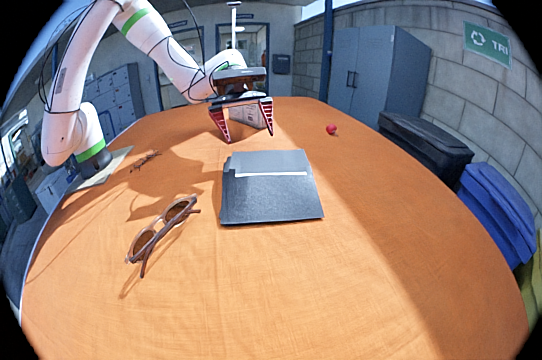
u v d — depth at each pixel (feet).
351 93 3.852
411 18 2.057
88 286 0.506
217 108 1.258
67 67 0.342
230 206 0.972
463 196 1.436
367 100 3.407
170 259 0.748
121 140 2.124
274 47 8.701
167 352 0.414
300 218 0.966
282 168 1.165
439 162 1.716
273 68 9.470
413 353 0.385
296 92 10.403
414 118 2.530
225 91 1.337
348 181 1.280
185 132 2.071
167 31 1.019
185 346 0.453
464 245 0.763
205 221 0.953
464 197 1.421
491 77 0.990
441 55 1.966
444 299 0.535
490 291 0.433
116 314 0.464
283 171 1.150
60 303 0.322
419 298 0.580
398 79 2.625
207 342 0.484
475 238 0.787
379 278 0.696
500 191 0.902
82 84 0.595
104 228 0.830
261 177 1.079
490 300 0.388
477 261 0.639
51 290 0.333
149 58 6.725
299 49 8.439
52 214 0.809
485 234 0.794
